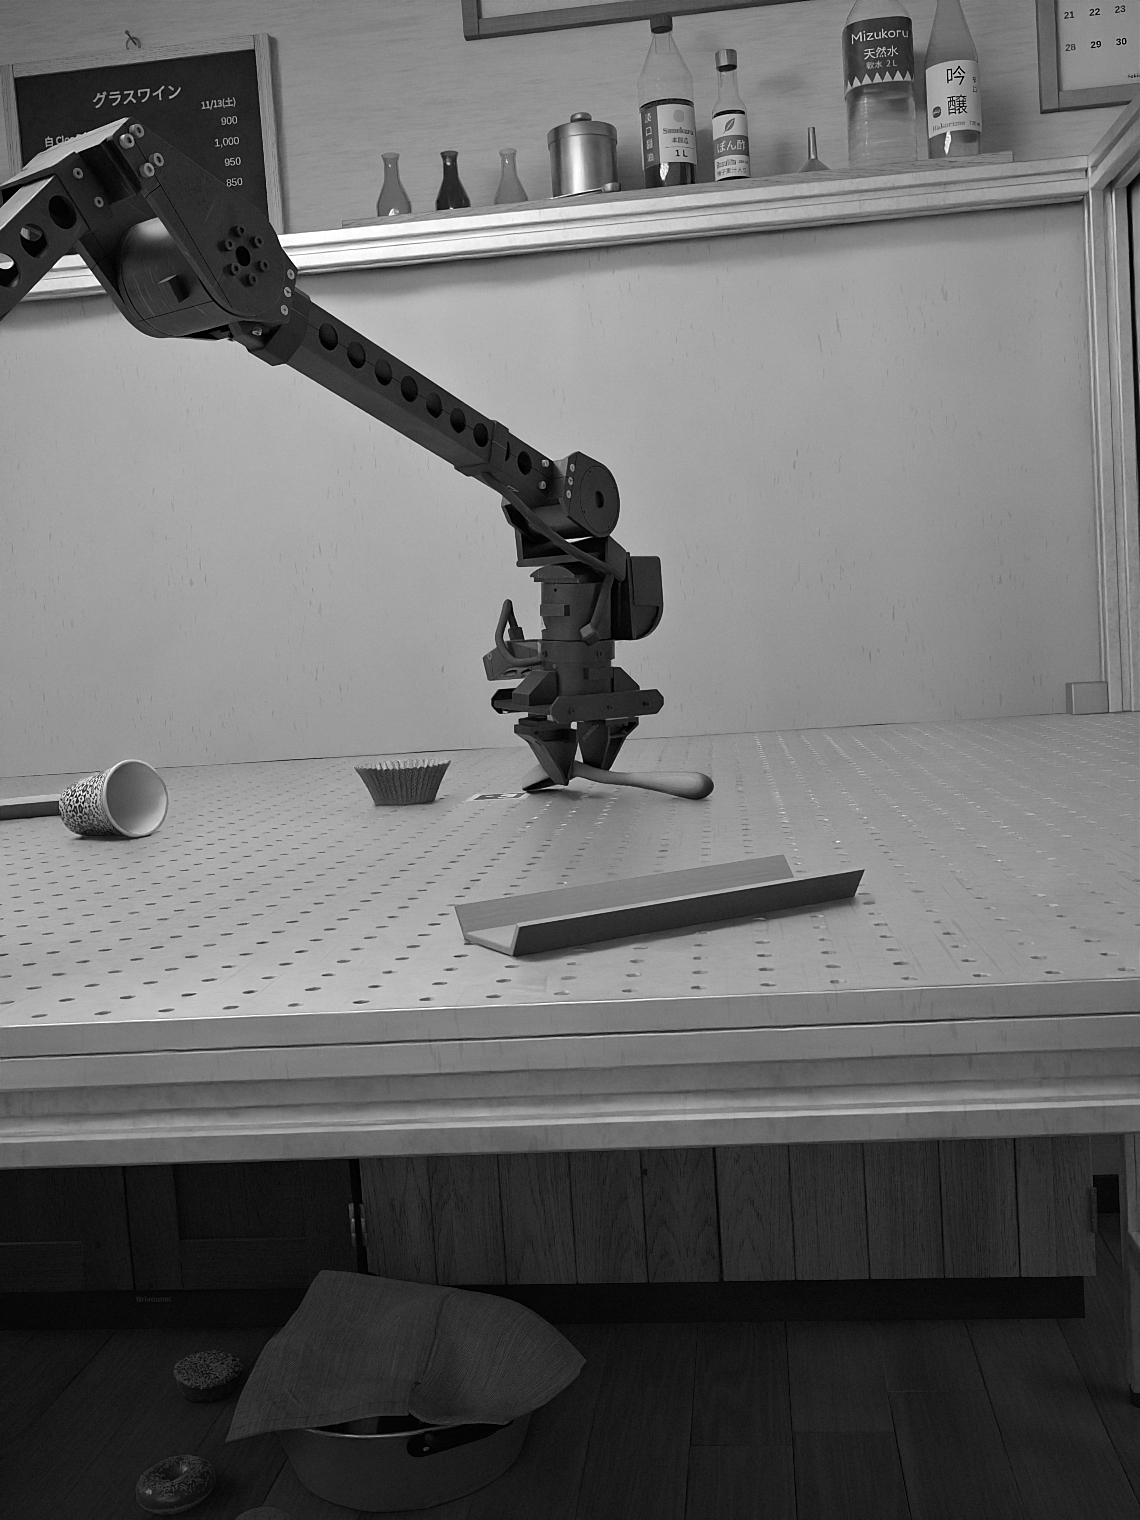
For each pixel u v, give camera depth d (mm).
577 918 640
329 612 1881
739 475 1816
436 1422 1651
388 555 1870
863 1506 1655
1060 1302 2052
